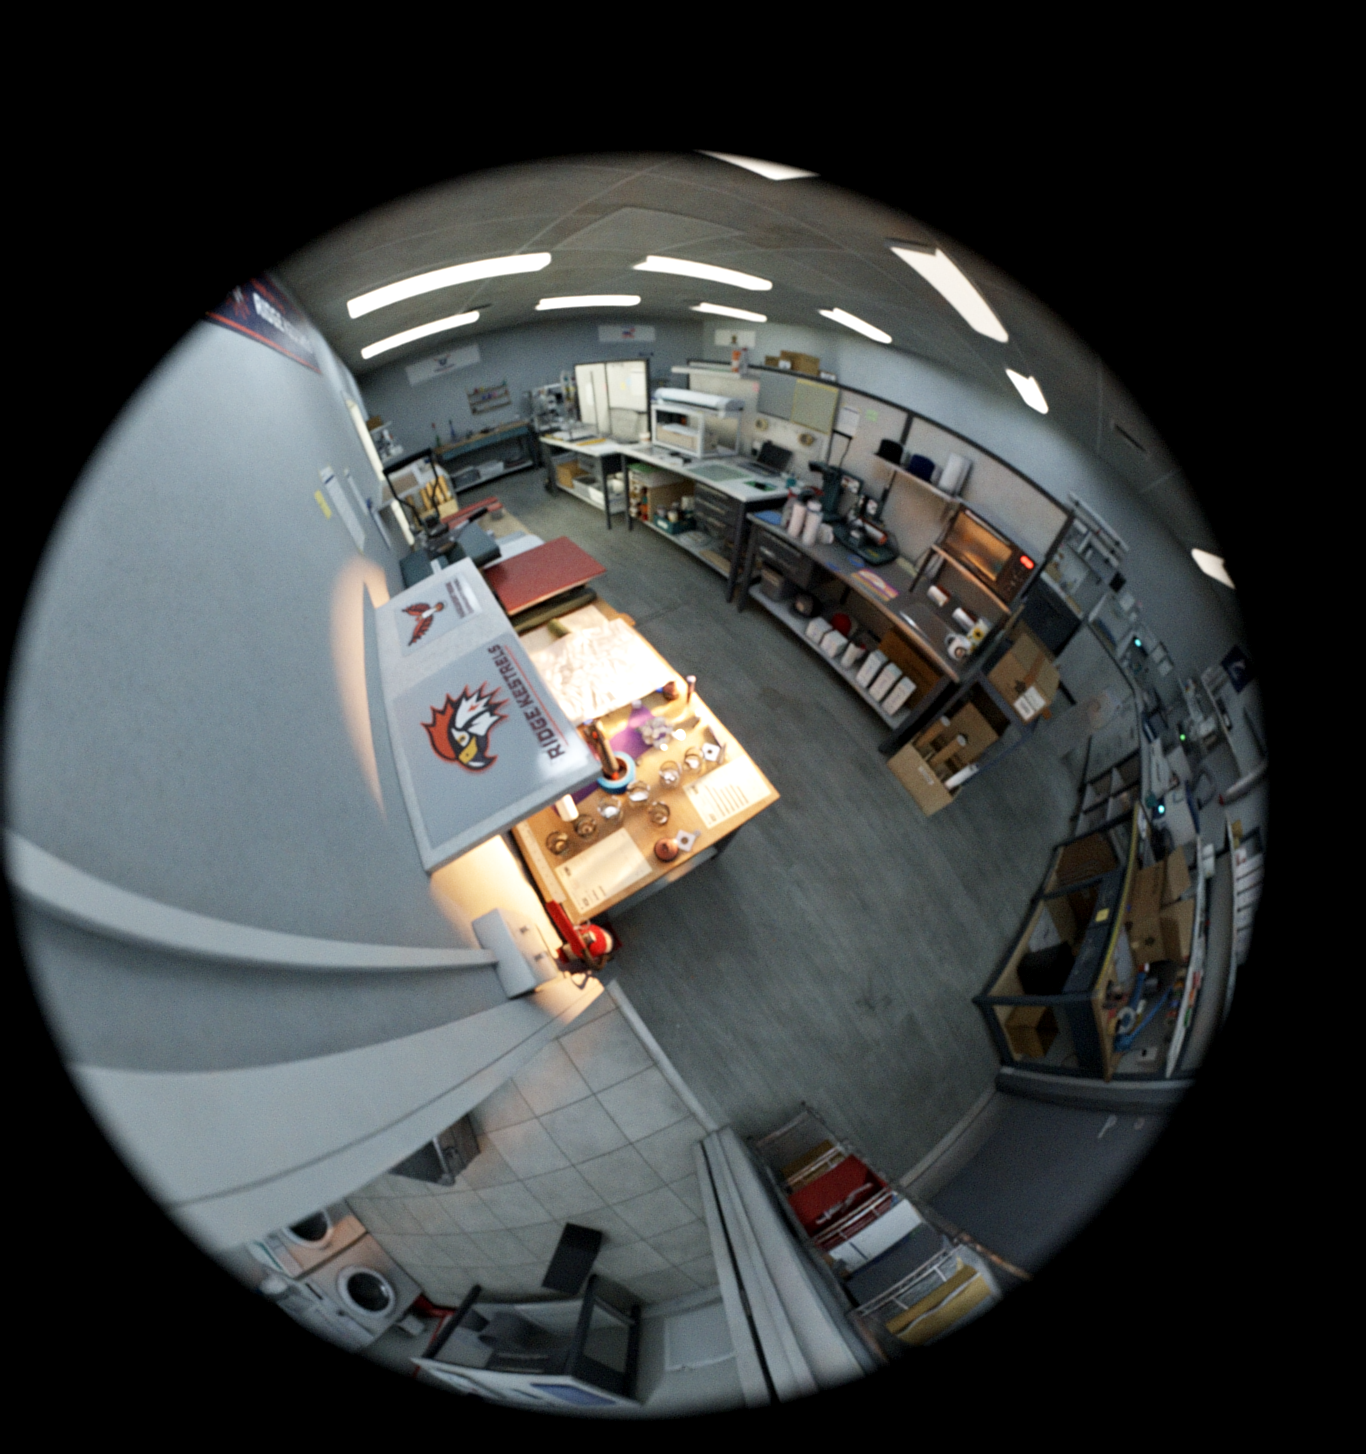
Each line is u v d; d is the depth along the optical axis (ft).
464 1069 0.704
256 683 0.641
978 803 5.641
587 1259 2.193
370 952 0.670
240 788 0.495
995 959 4.265
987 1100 2.931
